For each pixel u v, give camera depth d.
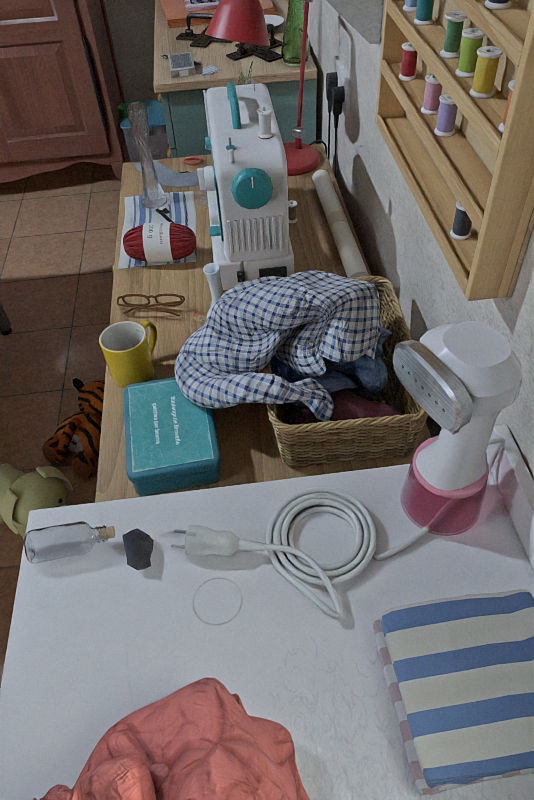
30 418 2.090
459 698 0.609
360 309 0.929
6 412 2.112
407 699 0.610
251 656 0.672
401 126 1.019
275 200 1.145
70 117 2.742
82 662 0.675
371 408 0.971
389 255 1.275
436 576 0.724
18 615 0.713
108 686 0.657
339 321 0.924
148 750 0.565
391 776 0.592
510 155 0.607
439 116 0.801
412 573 0.727
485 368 0.559
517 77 0.560
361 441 0.940
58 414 2.096
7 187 3.117
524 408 0.746
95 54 2.590
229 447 1.025
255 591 0.720
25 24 2.461
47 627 0.702
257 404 1.085
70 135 2.798
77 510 0.803
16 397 2.156
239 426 1.054
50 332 2.375
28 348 2.320
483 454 0.698
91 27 2.516
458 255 0.782
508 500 0.770
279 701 0.640
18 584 0.738
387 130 0.999
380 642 0.664
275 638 0.683
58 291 2.541
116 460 1.017
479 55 0.663
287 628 0.690
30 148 2.818
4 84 2.613
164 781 0.537
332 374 0.989
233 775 0.506
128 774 0.517
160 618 0.704
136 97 3.278
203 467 0.935
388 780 0.590
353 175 1.521
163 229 1.312
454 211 0.848
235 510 0.794
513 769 0.567
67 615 0.710
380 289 1.126
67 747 0.620
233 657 0.672
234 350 0.957
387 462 0.993
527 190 0.638
